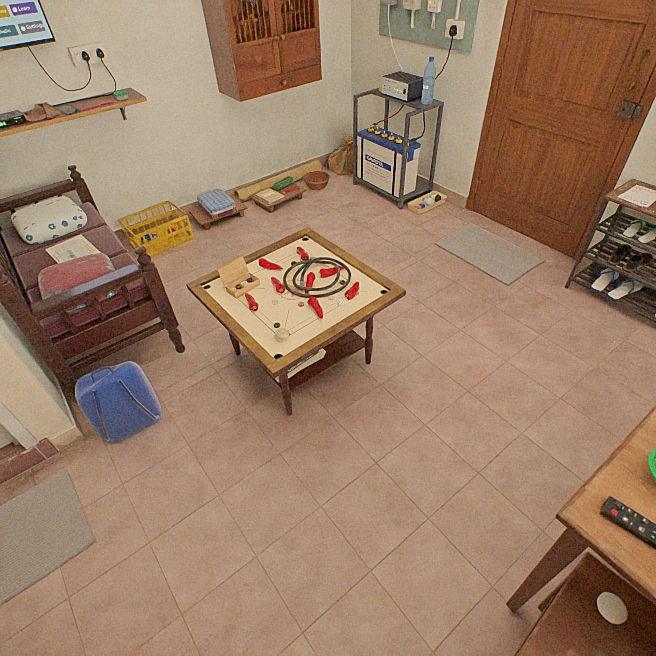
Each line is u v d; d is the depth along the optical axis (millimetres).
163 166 3217
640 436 1144
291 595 1576
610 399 2115
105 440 2016
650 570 921
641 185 2345
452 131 3216
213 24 2807
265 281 2106
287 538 1718
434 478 1868
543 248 3020
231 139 3428
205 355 2437
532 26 2484
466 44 2809
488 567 1614
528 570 1601
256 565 1652
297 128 3738
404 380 2251
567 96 2497
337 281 2036
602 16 2200
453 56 2940
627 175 2429
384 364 2334
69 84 2616
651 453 1055
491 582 1578
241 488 1873
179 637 1500
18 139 2608
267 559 1666
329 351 2209
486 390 2184
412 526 1730
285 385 1958
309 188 3796
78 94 2669
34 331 1859
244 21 2865
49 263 2322
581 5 2248
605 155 2475
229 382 2292
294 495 1841
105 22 2563
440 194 3539
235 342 2347
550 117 2621
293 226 3364
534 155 2809
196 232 3362
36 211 2523
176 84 2975
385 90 3249
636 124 2288
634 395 2125
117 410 1925
